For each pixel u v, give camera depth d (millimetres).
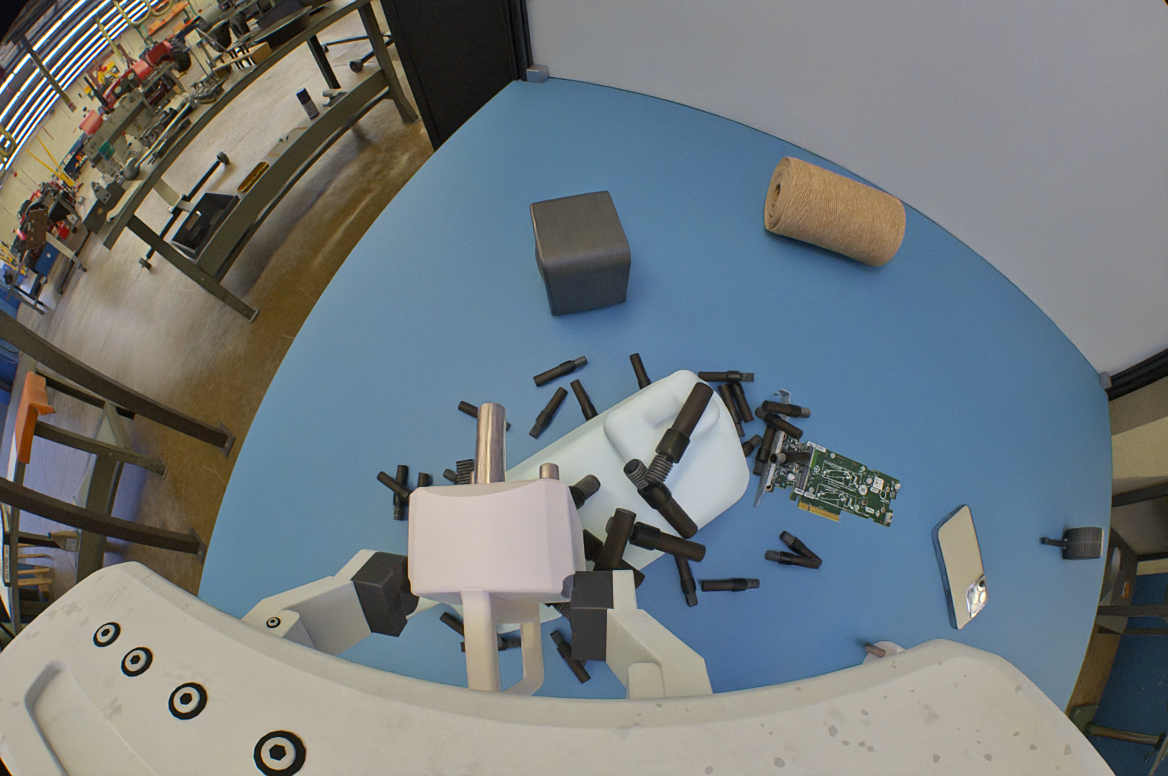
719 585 316
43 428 423
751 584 316
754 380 383
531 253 425
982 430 366
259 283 1378
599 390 379
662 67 466
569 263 314
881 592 316
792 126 471
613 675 302
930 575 318
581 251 313
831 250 417
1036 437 362
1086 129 138
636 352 390
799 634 309
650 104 519
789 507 346
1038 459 352
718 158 479
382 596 79
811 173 349
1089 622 249
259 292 1363
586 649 80
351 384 379
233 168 1710
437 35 640
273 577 315
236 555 318
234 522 330
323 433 363
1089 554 240
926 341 401
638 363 375
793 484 350
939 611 304
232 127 1943
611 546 175
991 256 440
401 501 336
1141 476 475
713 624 315
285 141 1376
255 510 336
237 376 1244
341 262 1390
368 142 1639
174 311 1361
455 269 419
